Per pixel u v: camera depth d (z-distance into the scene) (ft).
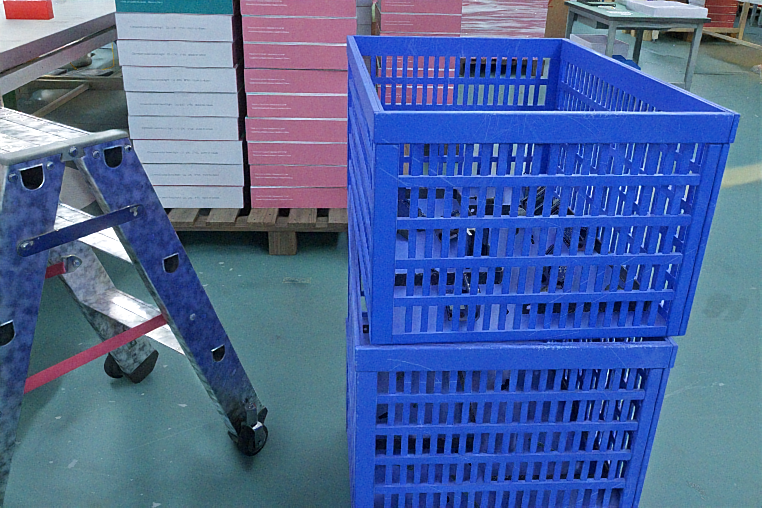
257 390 5.900
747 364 6.455
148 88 7.860
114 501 4.731
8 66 6.964
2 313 3.423
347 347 4.735
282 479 4.960
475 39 4.322
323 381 6.041
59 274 5.104
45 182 3.427
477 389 4.298
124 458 5.112
